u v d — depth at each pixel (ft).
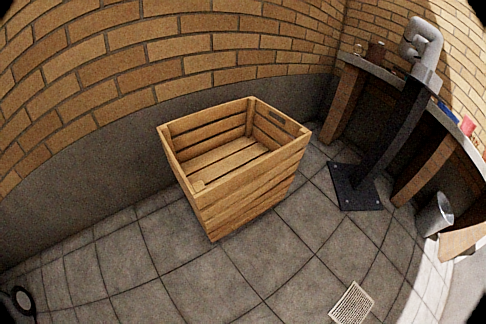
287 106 3.214
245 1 1.288
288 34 1.961
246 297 1.491
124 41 0.947
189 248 1.904
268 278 1.671
